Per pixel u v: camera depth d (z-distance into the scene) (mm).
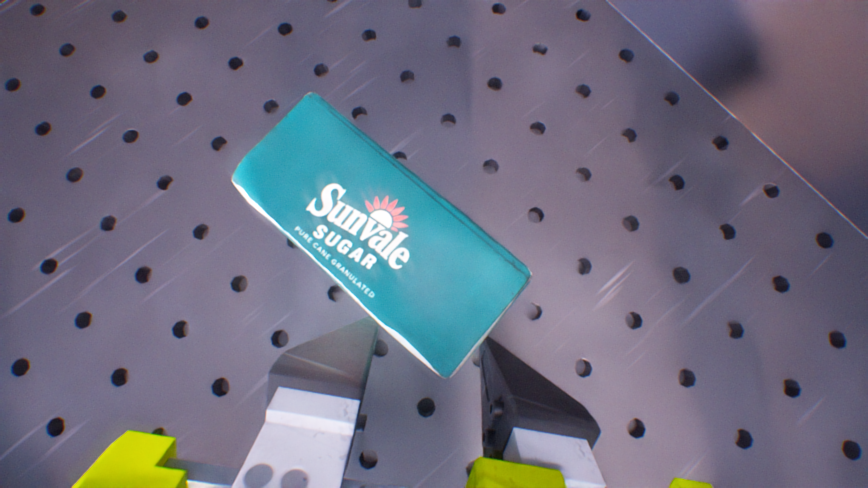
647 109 311
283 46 324
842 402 265
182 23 328
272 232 291
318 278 284
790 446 260
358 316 278
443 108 311
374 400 267
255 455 91
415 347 105
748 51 268
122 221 293
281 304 280
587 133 307
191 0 333
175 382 270
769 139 298
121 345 275
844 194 280
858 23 214
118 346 275
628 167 301
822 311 278
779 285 290
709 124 308
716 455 259
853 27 217
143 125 309
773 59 259
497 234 290
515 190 297
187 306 280
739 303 279
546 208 294
